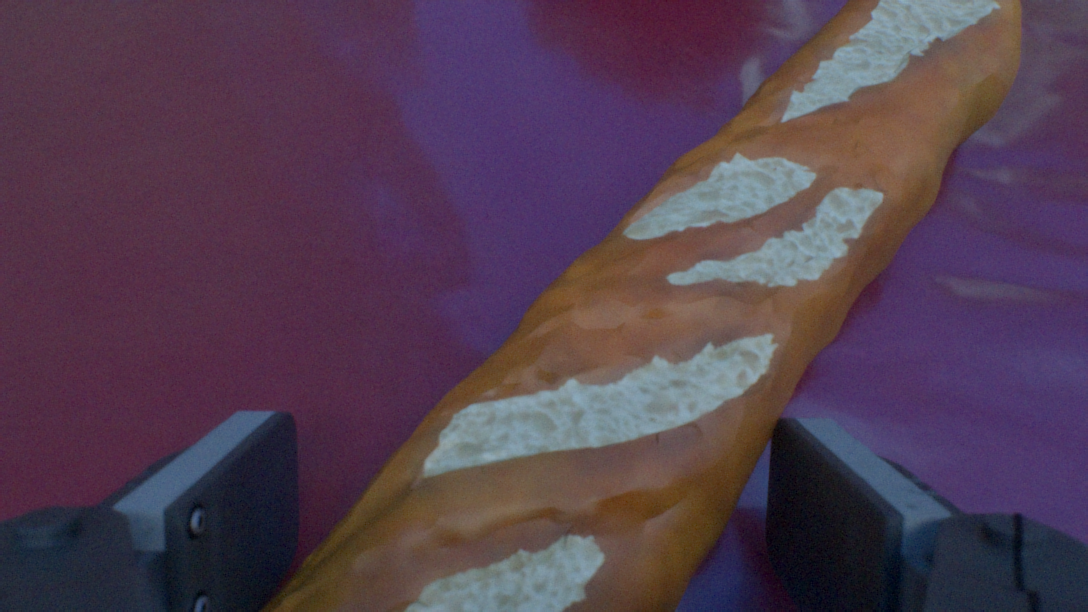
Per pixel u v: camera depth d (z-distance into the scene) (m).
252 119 0.168
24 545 0.065
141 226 0.151
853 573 0.085
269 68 0.177
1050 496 0.125
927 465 0.127
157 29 0.183
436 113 0.170
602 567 0.093
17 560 0.063
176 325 0.139
